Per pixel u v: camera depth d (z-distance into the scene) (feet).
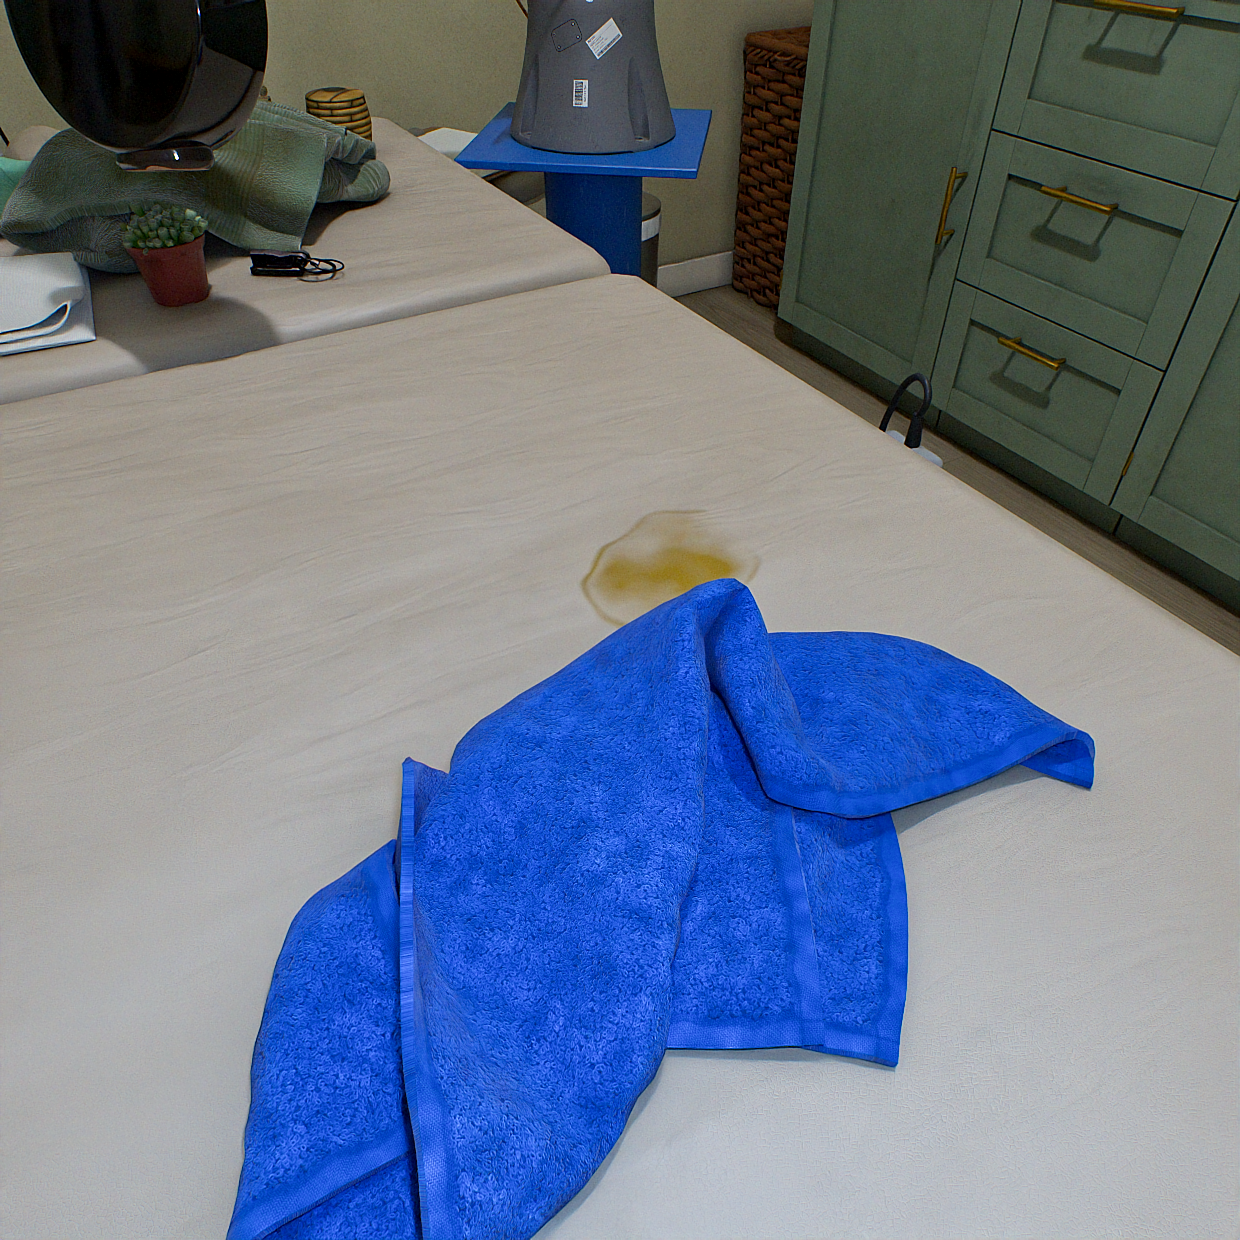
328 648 1.551
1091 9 4.565
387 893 1.095
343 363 2.345
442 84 6.372
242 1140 0.978
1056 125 4.888
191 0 1.811
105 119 2.008
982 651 1.556
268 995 1.037
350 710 1.445
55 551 1.747
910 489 1.926
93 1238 0.911
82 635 1.571
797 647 1.422
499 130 4.496
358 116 3.595
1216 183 4.319
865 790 1.233
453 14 6.162
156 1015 1.079
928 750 1.321
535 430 2.099
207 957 1.134
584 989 1.028
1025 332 5.471
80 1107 1.002
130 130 1.993
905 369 6.390
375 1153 0.931
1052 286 5.221
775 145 7.358
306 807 1.304
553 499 1.890
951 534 1.807
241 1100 1.009
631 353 2.399
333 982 1.035
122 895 1.197
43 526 1.808
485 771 1.216
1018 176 5.176
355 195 3.199
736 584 1.266
